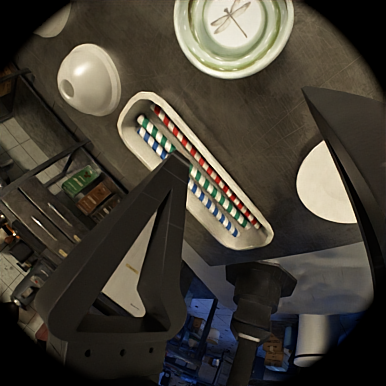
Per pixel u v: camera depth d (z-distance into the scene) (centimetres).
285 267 48.0
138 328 6.3
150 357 6.0
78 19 19.3
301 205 22.9
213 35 15.5
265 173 22.3
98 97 22.0
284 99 17.1
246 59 15.4
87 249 5.7
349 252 37.3
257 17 13.4
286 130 18.6
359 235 21.8
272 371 352.7
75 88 20.5
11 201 98.5
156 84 21.1
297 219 24.3
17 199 101.2
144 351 5.9
